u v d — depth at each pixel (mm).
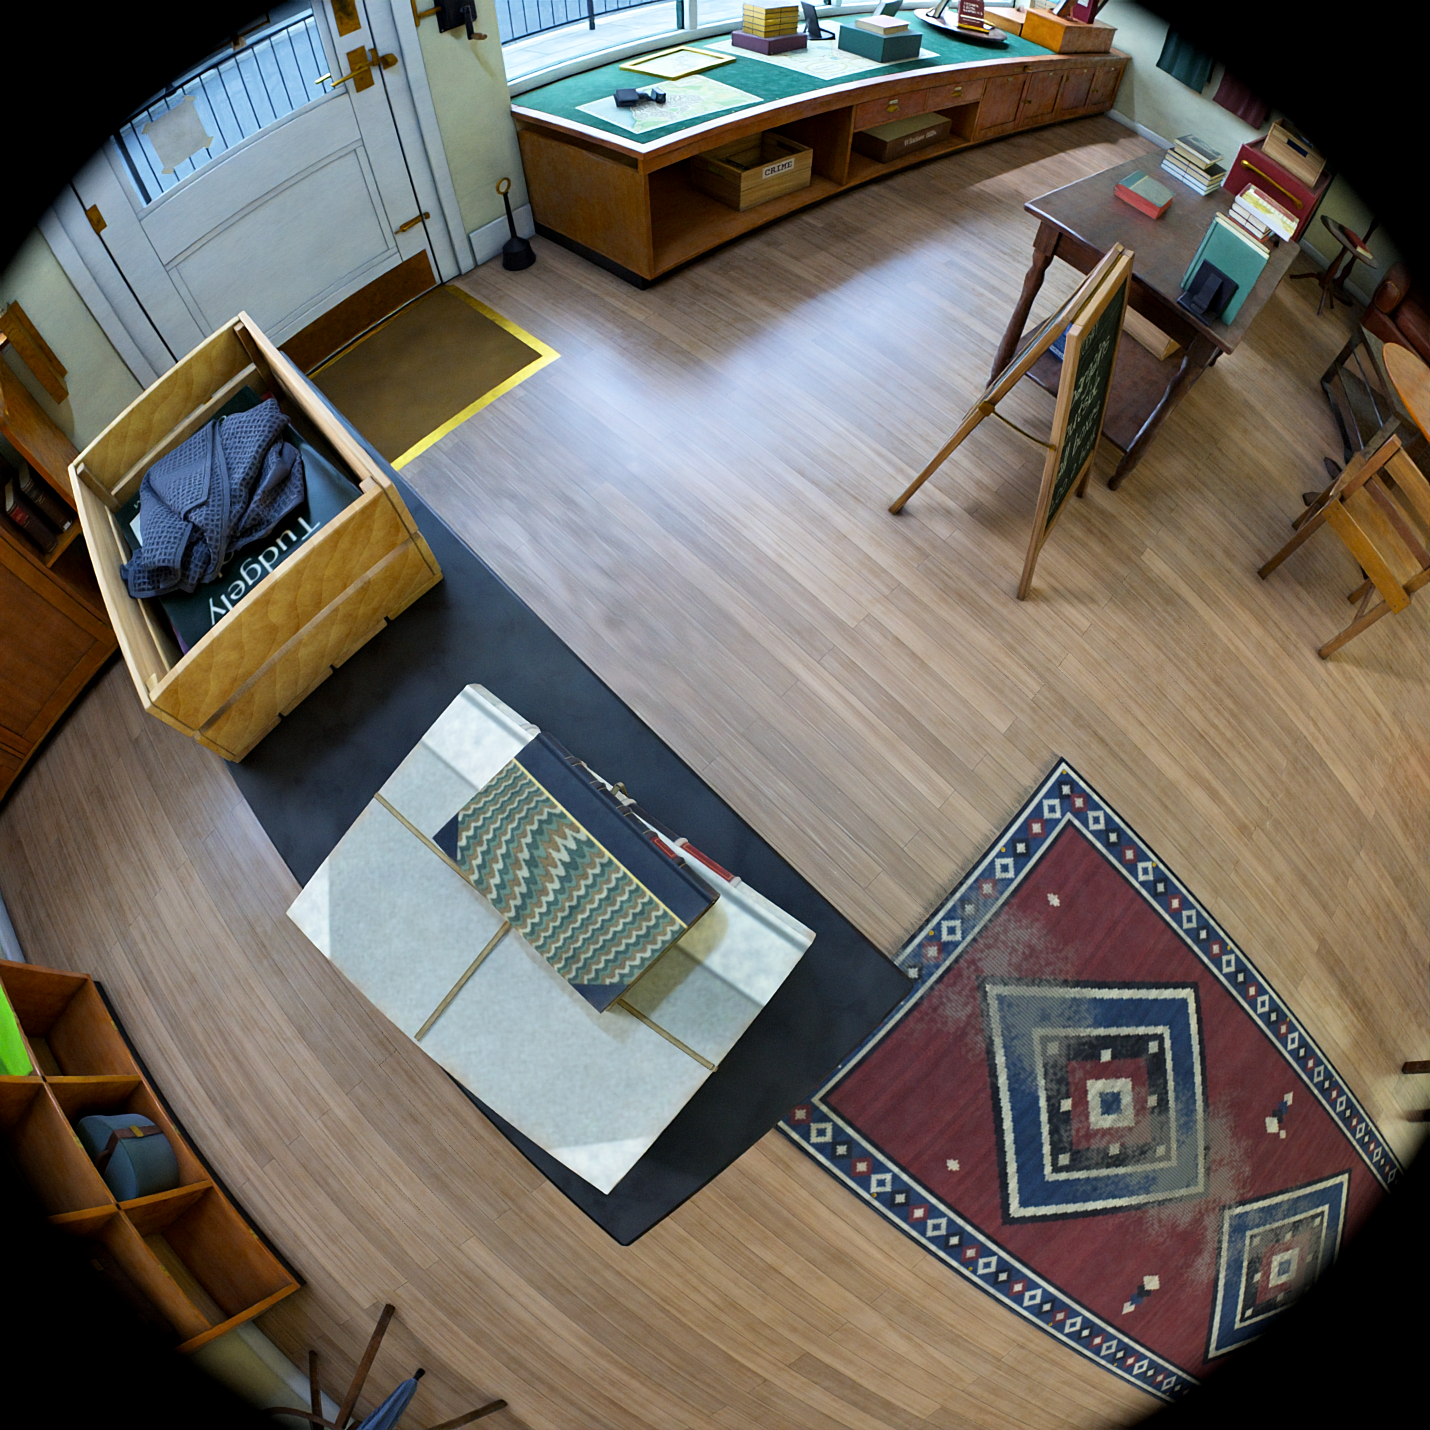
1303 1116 1376
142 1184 1101
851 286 2314
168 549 553
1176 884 1632
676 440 2058
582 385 2136
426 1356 1220
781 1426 1168
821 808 1713
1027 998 1553
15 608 1348
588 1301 1312
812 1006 552
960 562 1930
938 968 1584
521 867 441
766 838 1690
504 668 643
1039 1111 1458
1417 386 1401
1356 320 2639
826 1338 1273
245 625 510
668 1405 1198
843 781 1734
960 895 1638
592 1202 496
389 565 601
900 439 2069
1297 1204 1271
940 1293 1307
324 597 564
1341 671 1843
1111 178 1551
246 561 596
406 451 2058
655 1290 1327
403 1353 1216
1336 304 2665
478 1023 437
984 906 1629
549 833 448
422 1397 1163
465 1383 1196
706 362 2167
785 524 1962
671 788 609
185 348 1704
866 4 2337
